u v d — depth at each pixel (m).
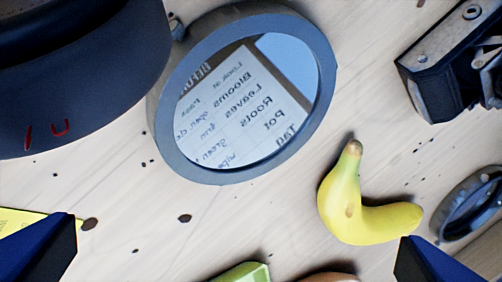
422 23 0.303
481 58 0.289
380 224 0.401
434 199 0.502
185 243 0.336
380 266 0.555
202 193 0.308
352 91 0.314
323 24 0.263
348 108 0.324
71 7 0.116
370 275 0.559
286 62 0.245
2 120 0.112
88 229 0.278
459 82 0.346
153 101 0.225
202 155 0.261
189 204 0.309
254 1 0.227
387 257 0.547
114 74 0.123
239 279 0.367
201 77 0.225
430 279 0.093
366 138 0.360
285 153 0.292
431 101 0.322
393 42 0.302
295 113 0.275
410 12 0.291
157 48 0.138
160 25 0.140
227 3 0.224
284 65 0.246
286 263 0.433
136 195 0.280
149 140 0.257
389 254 0.544
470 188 0.495
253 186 0.330
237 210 0.340
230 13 0.216
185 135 0.245
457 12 0.303
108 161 0.252
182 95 0.227
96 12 0.121
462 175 0.496
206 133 0.251
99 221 0.279
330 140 0.339
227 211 0.335
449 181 0.490
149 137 0.255
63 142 0.124
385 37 0.295
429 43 0.303
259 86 0.247
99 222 0.280
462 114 0.409
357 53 0.292
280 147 0.290
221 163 0.273
